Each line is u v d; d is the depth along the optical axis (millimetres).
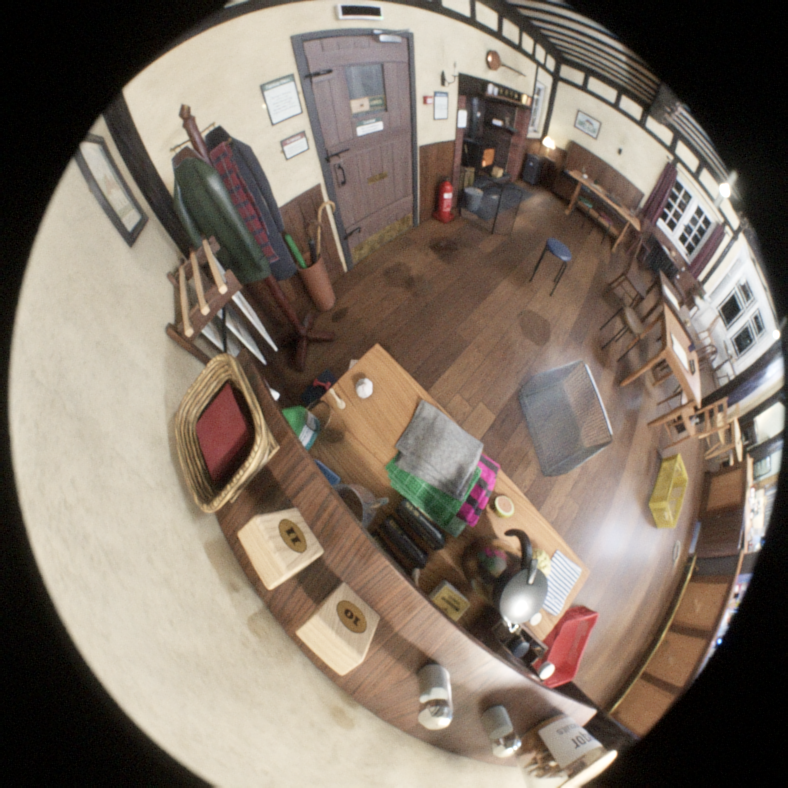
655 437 1308
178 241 742
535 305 1851
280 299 1346
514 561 332
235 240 763
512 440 1481
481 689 144
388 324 1846
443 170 1889
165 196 491
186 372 385
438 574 508
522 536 344
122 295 194
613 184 1773
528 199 2627
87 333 89
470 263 2052
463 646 174
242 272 937
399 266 2073
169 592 93
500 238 2201
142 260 305
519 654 271
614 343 1682
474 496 539
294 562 170
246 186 658
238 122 514
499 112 1850
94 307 105
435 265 2055
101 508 63
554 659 827
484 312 1839
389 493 589
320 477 253
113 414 126
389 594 205
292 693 109
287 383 1736
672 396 1161
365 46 438
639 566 935
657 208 1217
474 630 414
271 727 54
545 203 2621
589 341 1702
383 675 165
